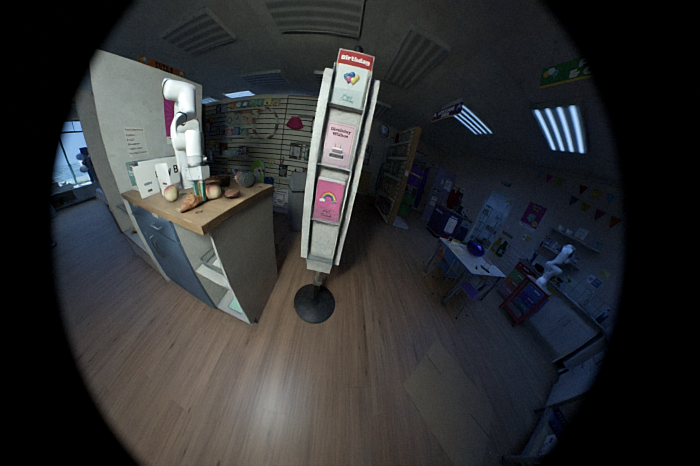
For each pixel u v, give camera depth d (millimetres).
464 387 490
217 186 464
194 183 371
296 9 554
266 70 1759
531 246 1170
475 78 751
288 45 1143
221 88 2105
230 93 2422
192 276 506
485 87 757
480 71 623
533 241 1136
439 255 1719
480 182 2699
